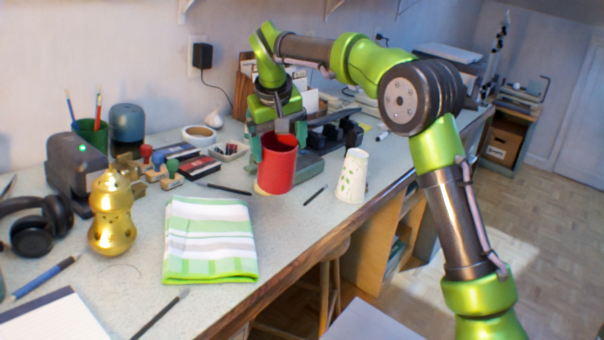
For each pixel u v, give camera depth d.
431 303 2.012
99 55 1.014
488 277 0.434
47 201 0.729
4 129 0.881
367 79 0.498
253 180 1.072
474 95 2.554
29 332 0.566
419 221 2.227
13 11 0.823
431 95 0.437
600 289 2.353
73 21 0.934
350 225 0.986
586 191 3.647
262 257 0.811
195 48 1.230
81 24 0.952
